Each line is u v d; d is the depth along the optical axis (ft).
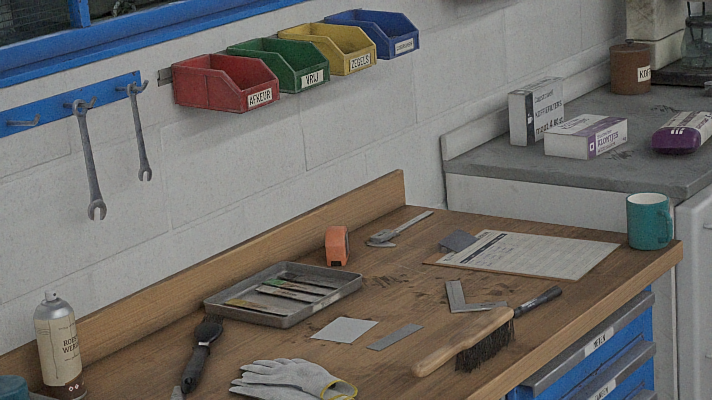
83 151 7.864
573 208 10.202
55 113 7.632
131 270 8.256
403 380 7.375
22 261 7.582
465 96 11.001
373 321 8.187
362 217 9.898
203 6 8.676
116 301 8.112
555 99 11.221
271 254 9.128
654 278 8.777
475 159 10.703
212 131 8.694
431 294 8.531
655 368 10.175
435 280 8.755
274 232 9.130
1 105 7.362
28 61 7.618
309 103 9.434
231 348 7.986
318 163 9.581
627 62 12.162
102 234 8.035
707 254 10.056
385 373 7.480
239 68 8.425
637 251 8.947
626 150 10.589
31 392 7.387
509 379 7.422
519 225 9.637
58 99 7.639
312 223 9.443
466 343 7.281
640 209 8.859
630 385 8.947
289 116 9.281
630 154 10.477
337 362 7.672
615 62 12.231
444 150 10.721
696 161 10.160
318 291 8.693
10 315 7.556
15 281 7.557
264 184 9.148
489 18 11.174
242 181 8.970
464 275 8.796
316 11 9.394
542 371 7.866
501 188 10.521
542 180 10.282
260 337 8.106
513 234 9.432
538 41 11.836
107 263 8.101
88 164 7.676
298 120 9.373
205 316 8.347
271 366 7.545
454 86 10.858
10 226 7.494
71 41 7.849
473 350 7.388
